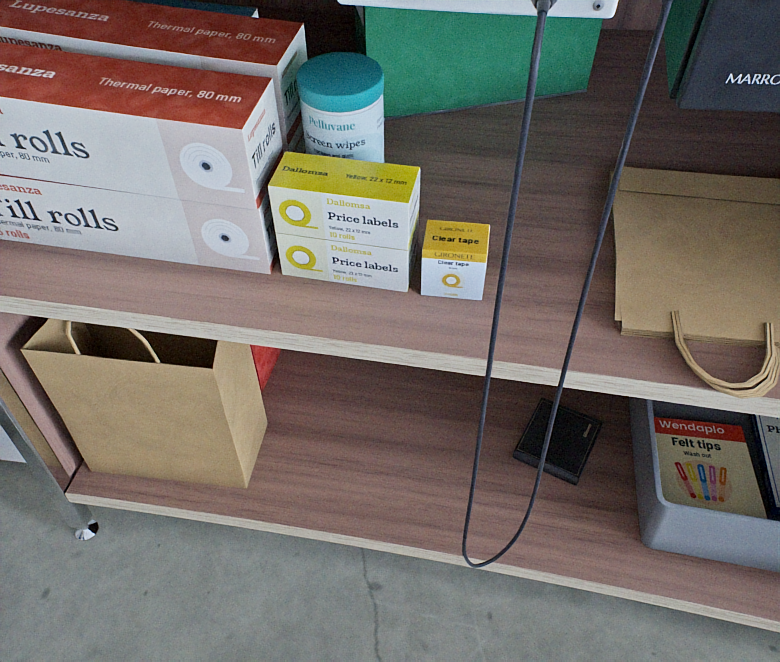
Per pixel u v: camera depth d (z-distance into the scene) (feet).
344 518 3.243
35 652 3.343
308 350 2.301
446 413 3.612
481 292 2.318
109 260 2.506
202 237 2.383
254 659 3.281
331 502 3.297
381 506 3.278
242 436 3.220
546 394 3.681
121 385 2.884
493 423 3.568
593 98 3.131
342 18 3.671
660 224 2.528
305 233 2.286
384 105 3.014
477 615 3.383
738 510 3.189
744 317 2.230
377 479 3.370
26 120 2.186
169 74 2.234
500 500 3.289
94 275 2.457
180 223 2.357
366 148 2.355
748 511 3.186
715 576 3.061
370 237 2.238
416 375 3.778
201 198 2.254
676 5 1.637
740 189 2.634
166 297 2.382
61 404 3.057
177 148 2.134
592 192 2.707
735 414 3.578
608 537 3.170
